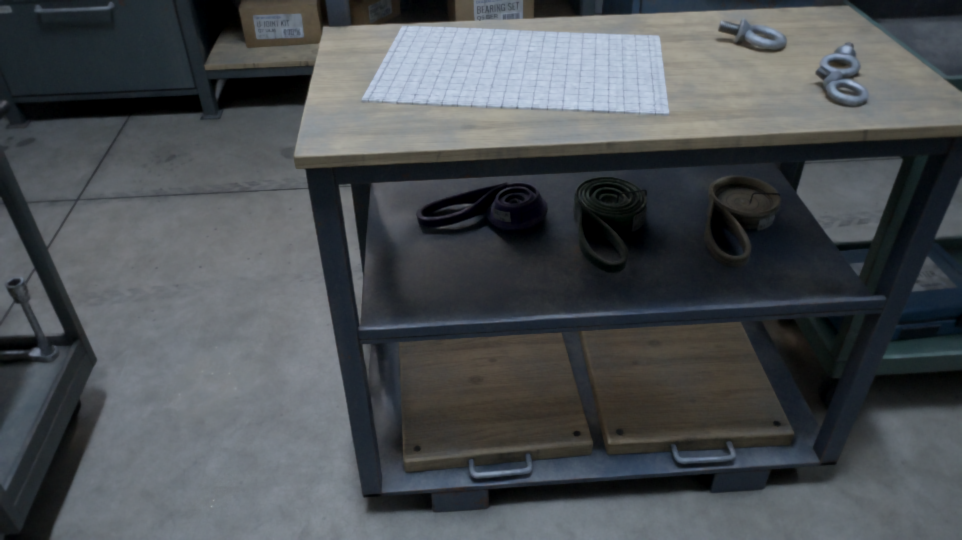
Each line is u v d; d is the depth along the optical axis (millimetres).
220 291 2226
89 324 2121
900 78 1235
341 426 1822
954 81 1281
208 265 2324
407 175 1116
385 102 1192
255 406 1875
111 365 1994
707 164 1141
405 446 1615
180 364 1993
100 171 2774
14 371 1702
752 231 1541
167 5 2808
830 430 1564
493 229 1560
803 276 1426
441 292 1405
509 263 1471
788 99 1182
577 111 1160
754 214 1501
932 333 1787
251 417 1848
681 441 1621
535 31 1406
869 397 1868
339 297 1248
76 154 2874
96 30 2846
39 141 2959
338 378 1945
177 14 2844
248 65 2973
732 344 1842
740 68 1275
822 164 2736
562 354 1824
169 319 2133
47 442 1572
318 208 1140
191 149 2891
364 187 1680
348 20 1452
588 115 1150
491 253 1497
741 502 1640
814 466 1711
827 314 1350
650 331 1882
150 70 2954
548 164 1121
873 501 1637
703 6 3099
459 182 1705
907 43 1545
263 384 1933
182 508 1650
